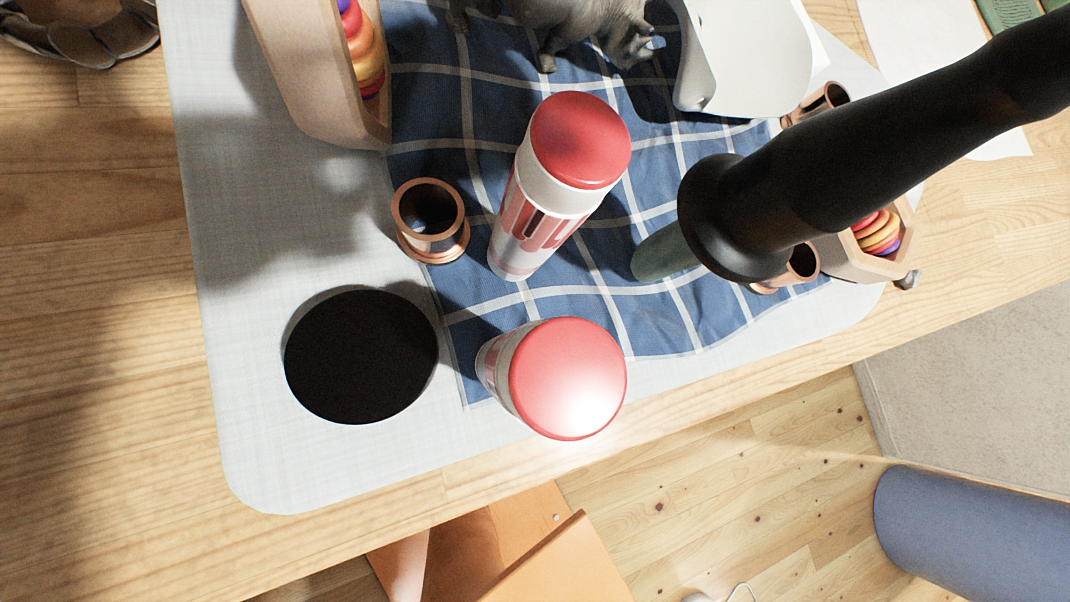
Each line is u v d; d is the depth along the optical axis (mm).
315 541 164
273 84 164
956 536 1146
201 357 164
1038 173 457
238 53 162
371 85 151
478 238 180
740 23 236
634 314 199
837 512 1317
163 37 155
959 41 457
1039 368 1011
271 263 151
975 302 361
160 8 157
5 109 159
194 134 151
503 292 178
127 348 157
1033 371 1023
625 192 213
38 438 143
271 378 143
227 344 141
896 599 1326
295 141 162
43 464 142
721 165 124
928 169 78
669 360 201
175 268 167
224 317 142
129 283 161
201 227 146
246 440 137
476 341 170
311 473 141
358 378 131
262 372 143
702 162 127
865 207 89
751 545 1183
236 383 140
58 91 166
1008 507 1101
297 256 154
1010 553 1037
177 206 172
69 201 160
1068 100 60
